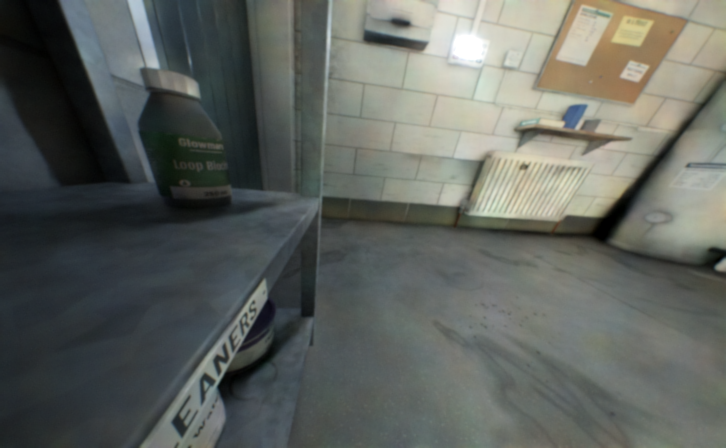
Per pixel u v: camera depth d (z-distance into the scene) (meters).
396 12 0.995
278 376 0.335
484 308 0.730
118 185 0.279
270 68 1.043
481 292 0.826
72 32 0.221
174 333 0.072
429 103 1.286
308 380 0.439
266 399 0.302
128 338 0.069
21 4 0.208
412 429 0.375
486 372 0.496
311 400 0.404
